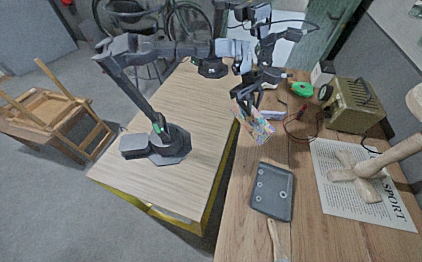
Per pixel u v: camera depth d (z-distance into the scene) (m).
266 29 0.498
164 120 0.625
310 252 0.473
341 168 0.632
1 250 1.156
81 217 1.289
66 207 1.332
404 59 0.735
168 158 0.670
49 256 1.139
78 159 1.499
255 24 0.480
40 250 1.159
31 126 1.219
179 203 0.573
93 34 2.563
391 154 0.472
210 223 1.275
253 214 0.532
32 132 1.218
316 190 0.582
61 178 1.478
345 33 1.274
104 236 1.214
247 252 0.471
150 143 0.701
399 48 0.773
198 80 1.010
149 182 0.617
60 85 1.207
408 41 0.736
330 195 0.569
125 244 1.186
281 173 0.616
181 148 0.700
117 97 2.151
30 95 1.463
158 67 2.595
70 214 1.301
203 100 0.900
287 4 4.185
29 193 1.395
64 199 1.369
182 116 0.825
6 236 1.206
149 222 1.274
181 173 0.641
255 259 0.462
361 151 0.680
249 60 0.455
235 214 0.531
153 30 1.605
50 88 2.246
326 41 1.274
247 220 0.521
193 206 0.568
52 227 1.245
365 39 1.026
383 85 0.815
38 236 1.209
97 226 1.253
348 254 0.471
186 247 1.180
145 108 0.501
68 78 2.389
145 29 1.546
